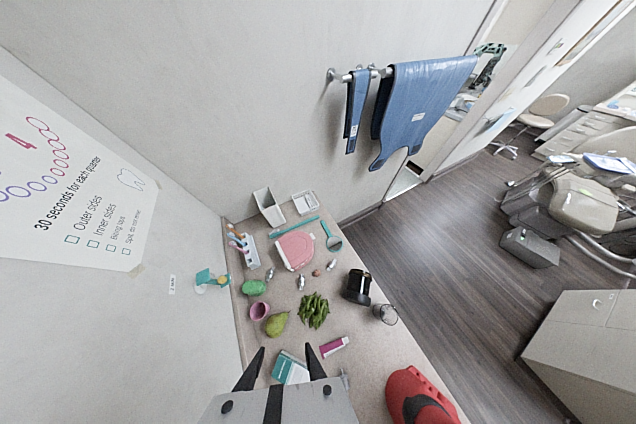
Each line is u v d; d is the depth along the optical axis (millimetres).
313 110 517
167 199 401
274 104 442
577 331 849
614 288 1210
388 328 497
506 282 1291
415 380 380
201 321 333
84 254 192
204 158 460
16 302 132
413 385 367
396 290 1305
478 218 1720
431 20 456
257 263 638
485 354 1013
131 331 206
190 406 231
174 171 443
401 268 1418
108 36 228
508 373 947
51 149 202
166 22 246
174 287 306
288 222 774
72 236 188
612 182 980
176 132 374
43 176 184
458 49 597
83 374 150
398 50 486
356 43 415
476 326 1115
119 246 238
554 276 1298
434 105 664
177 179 465
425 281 1337
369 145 828
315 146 651
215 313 387
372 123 636
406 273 1388
